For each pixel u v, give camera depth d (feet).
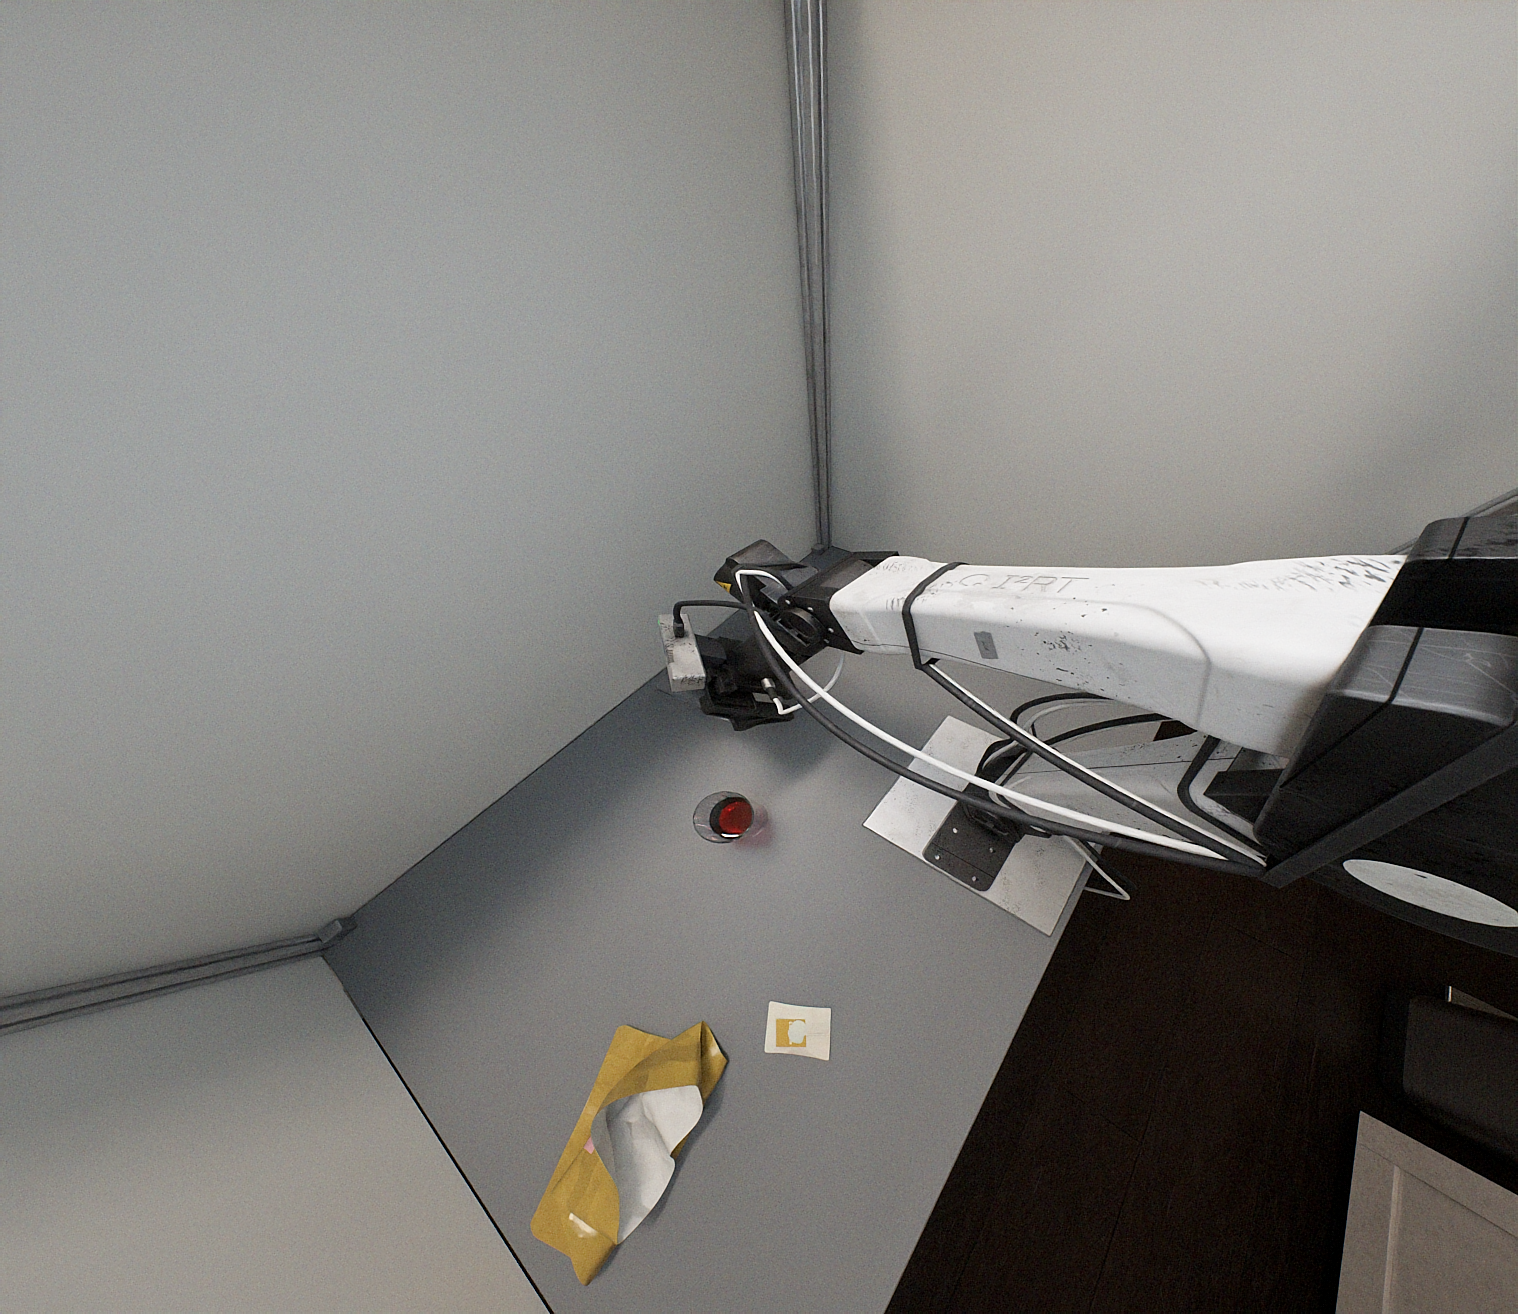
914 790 1.550
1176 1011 2.932
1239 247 0.838
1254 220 0.803
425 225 0.675
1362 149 0.693
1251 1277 2.276
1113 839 0.513
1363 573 0.350
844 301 1.305
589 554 1.298
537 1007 1.274
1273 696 0.340
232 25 0.483
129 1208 0.763
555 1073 1.182
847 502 2.087
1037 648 0.523
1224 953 3.100
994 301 1.113
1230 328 0.936
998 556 1.870
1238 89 0.704
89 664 0.690
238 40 0.490
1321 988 2.946
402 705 1.141
